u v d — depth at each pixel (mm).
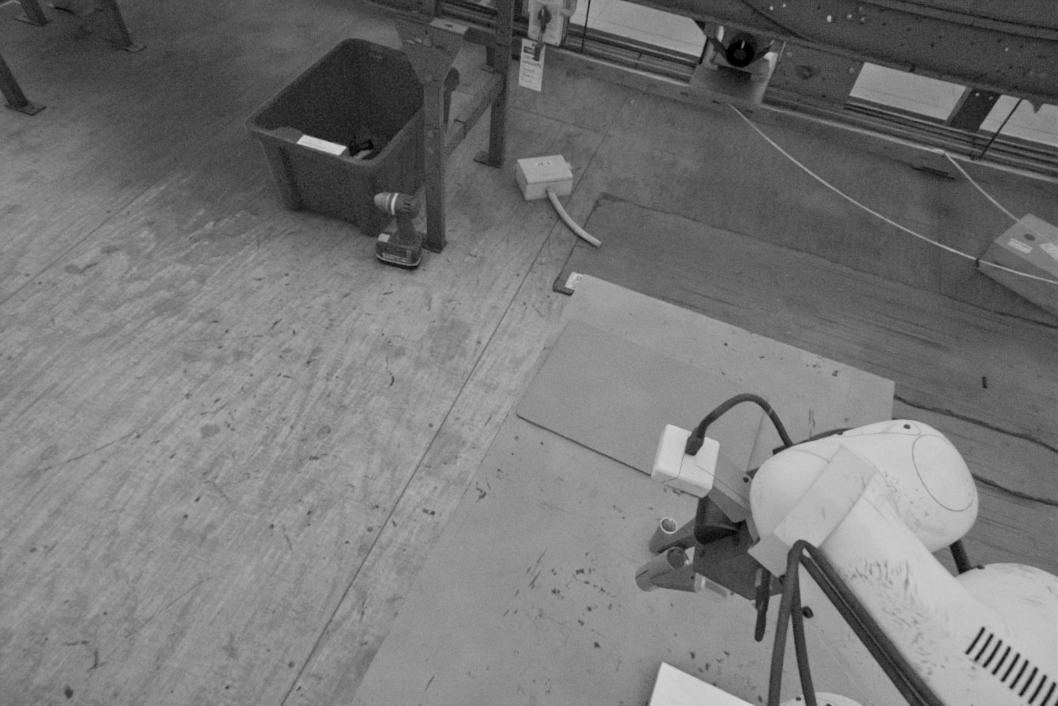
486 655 814
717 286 2158
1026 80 1798
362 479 1640
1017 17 1693
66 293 1922
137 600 1429
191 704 1320
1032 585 348
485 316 2004
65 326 1851
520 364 1902
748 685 819
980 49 1784
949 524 377
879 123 2098
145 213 2149
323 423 1729
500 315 2011
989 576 358
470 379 1854
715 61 2150
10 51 2624
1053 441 1883
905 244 2377
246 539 1527
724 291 2146
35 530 1503
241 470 1630
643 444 1011
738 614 871
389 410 1769
